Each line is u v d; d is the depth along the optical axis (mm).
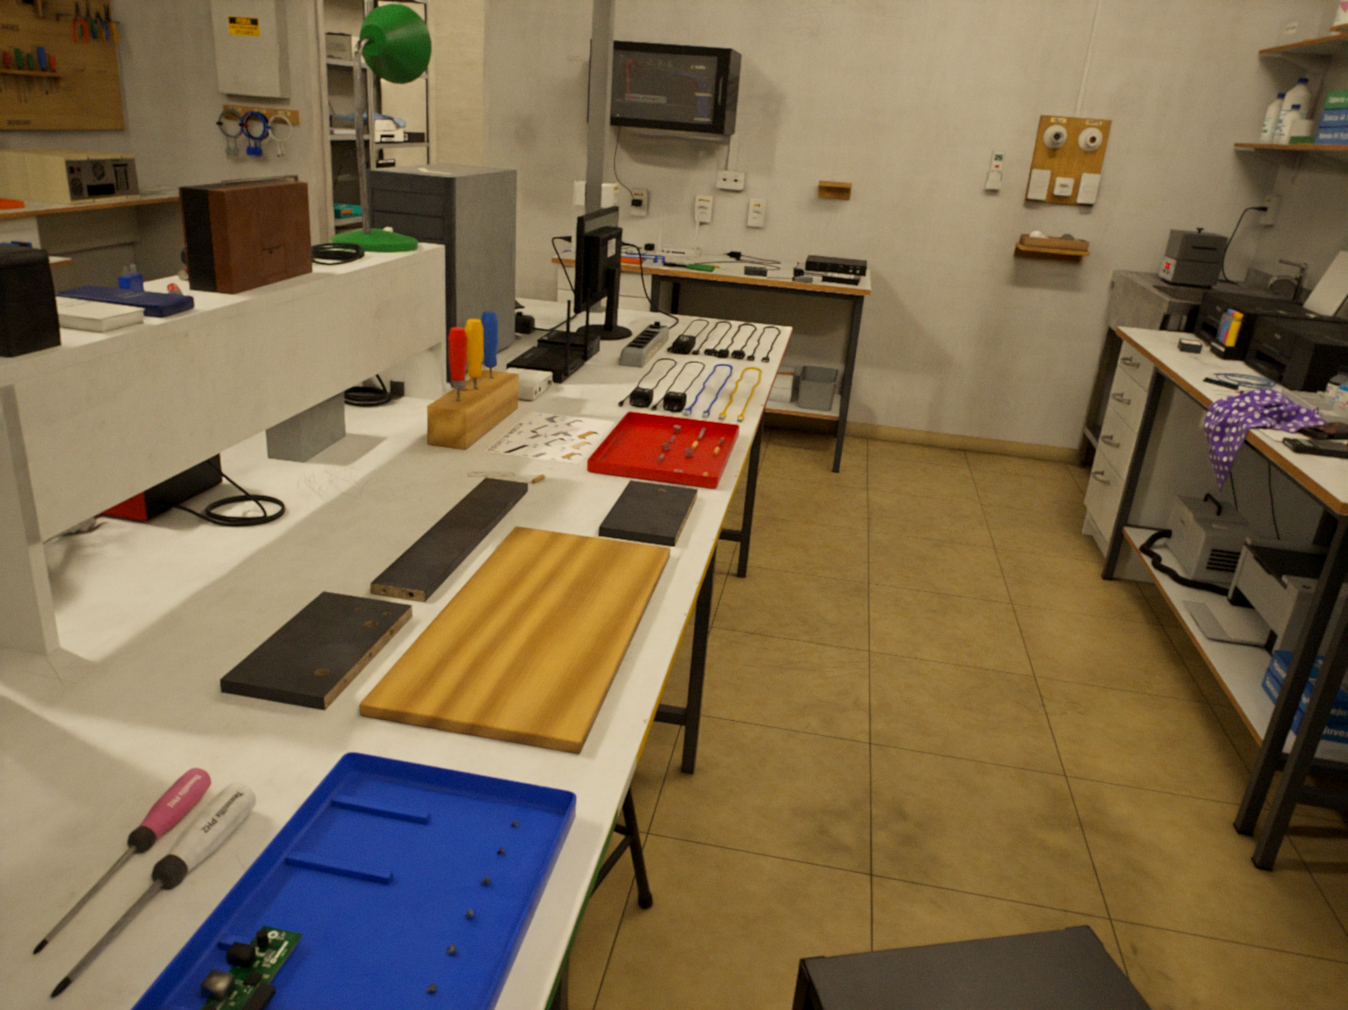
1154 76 3945
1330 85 3631
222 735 902
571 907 739
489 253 2172
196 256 1267
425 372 1929
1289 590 2420
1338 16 3321
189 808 797
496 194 2166
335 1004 643
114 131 4717
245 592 1158
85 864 744
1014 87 4048
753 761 2246
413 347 1774
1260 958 1804
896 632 2876
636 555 1299
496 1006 654
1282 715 2021
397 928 705
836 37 4103
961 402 4535
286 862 754
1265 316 2929
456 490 1508
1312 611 1947
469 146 8254
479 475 1575
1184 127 3988
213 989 626
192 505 1382
